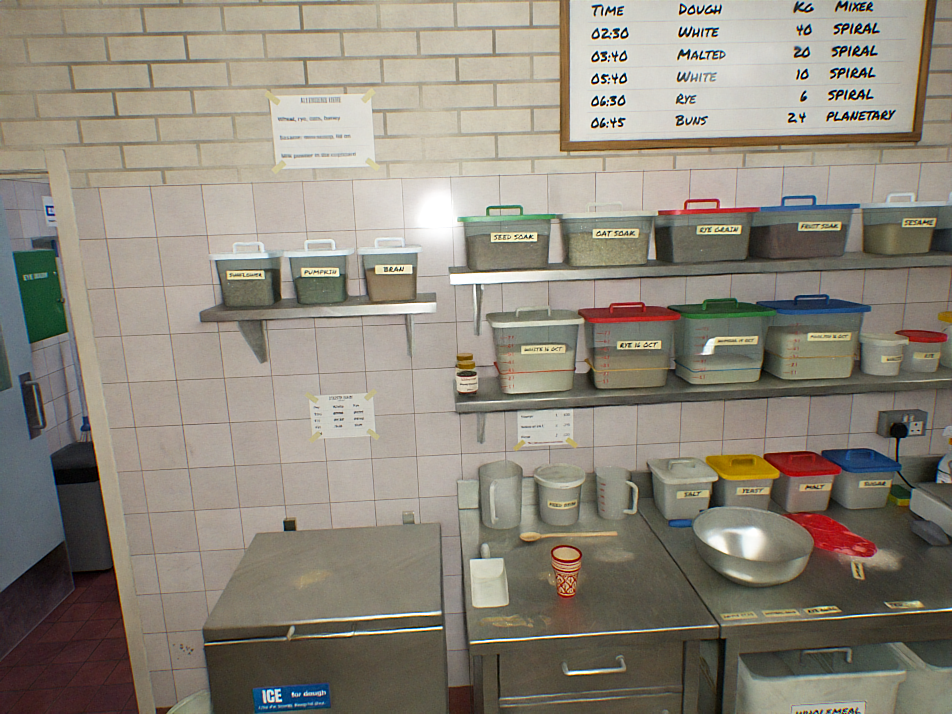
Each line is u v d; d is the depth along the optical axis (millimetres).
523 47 1858
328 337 2003
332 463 2092
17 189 3320
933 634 1557
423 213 1940
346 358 2021
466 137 1901
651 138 1922
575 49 1856
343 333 2003
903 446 2203
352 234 1941
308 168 1893
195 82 1825
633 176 1954
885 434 2141
